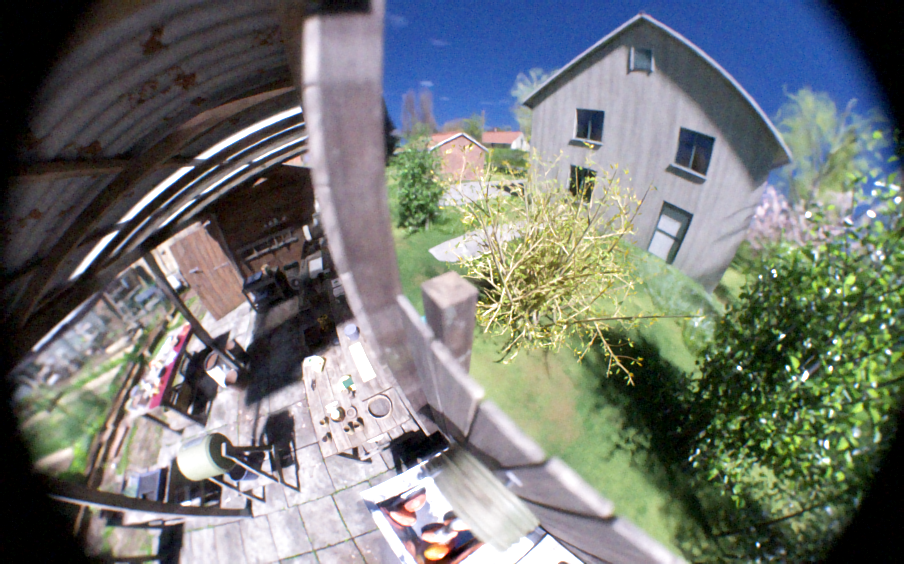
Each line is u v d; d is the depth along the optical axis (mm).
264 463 722
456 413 384
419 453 1385
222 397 1196
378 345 435
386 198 291
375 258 331
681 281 3391
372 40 131
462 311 408
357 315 360
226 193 1658
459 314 407
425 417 863
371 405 1101
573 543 160
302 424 1375
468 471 244
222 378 1254
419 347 391
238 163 863
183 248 1359
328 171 215
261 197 2270
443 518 590
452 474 238
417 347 409
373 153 240
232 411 1129
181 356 875
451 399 359
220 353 1287
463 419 356
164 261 2696
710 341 1739
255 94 278
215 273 2074
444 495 200
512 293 2213
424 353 375
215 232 1828
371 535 643
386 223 313
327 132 183
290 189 2599
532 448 176
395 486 639
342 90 160
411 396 654
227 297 2393
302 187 2739
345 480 1026
